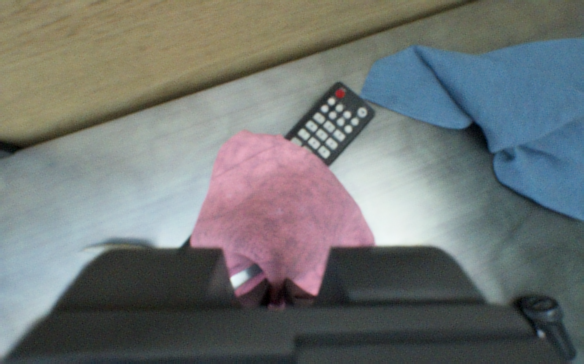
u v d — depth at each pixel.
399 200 0.261
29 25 0.153
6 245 0.235
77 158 0.250
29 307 0.228
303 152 0.221
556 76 0.289
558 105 0.251
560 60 0.294
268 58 0.271
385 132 0.271
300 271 0.157
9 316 0.226
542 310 0.229
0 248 0.234
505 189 0.269
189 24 0.194
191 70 0.244
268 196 0.178
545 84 0.256
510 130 0.254
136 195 0.248
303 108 0.271
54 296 0.231
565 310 0.253
